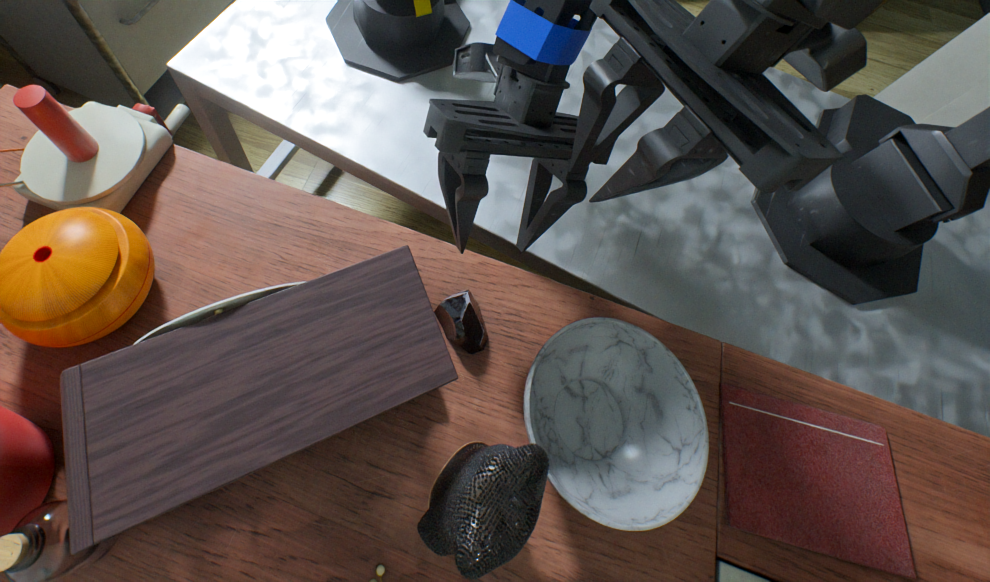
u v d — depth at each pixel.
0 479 0.299
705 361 0.454
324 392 0.303
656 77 0.310
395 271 0.342
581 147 0.330
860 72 1.721
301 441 0.290
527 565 0.367
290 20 0.780
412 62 0.746
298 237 0.481
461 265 0.481
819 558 0.385
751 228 0.662
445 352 0.321
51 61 1.191
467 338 0.426
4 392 0.394
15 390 0.396
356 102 0.710
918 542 0.396
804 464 0.415
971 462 0.430
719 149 0.274
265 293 0.335
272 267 0.464
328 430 0.294
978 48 1.035
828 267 0.632
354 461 0.391
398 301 0.333
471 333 0.429
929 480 0.420
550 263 0.613
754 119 0.232
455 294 0.451
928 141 0.539
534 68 0.365
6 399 0.392
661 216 0.659
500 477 0.286
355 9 0.749
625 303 0.599
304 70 0.732
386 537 0.369
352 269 0.339
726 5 0.256
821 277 0.624
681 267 0.624
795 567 0.381
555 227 0.637
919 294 0.634
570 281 0.629
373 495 0.381
